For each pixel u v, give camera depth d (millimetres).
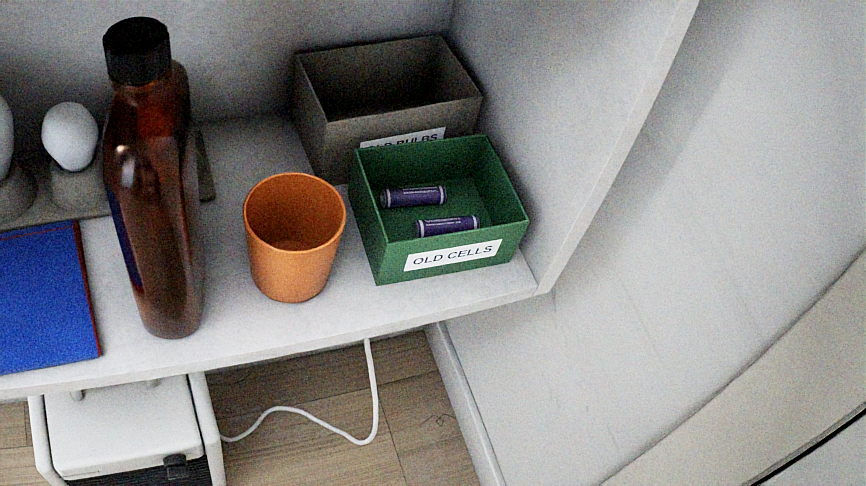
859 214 258
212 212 518
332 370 934
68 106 478
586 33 368
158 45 313
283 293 451
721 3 348
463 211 514
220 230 507
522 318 689
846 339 257
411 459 842
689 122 401
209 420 660
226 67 542
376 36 549
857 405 244
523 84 453
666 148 431
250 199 440
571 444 599
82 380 427
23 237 488
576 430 589
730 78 354
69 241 486
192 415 665
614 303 518
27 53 489
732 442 352
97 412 663
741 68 342
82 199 506
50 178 510
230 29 515
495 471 766
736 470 345
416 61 564
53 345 430
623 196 492
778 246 326
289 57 547
